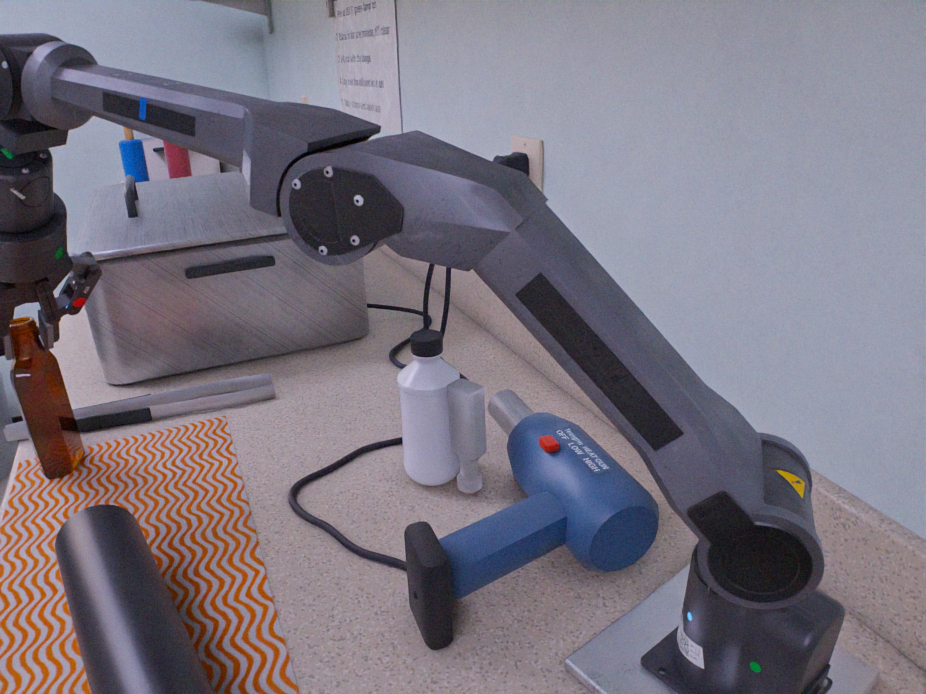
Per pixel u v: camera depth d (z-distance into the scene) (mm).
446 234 327
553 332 337
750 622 356
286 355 898
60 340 969
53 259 512
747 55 477
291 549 544
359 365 864
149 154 1840
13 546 545
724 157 519
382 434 707
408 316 1018
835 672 405
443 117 1003
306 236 347
